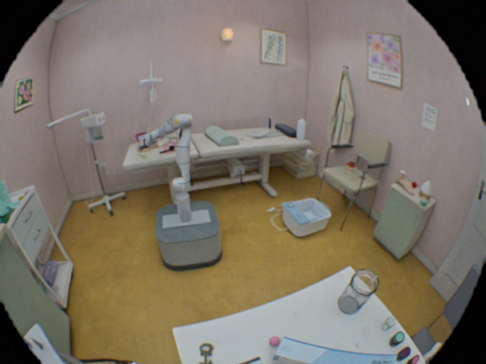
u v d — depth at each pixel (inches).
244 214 83.85
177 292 52.44
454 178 38.32
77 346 30.33
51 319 25.72
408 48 39.45
